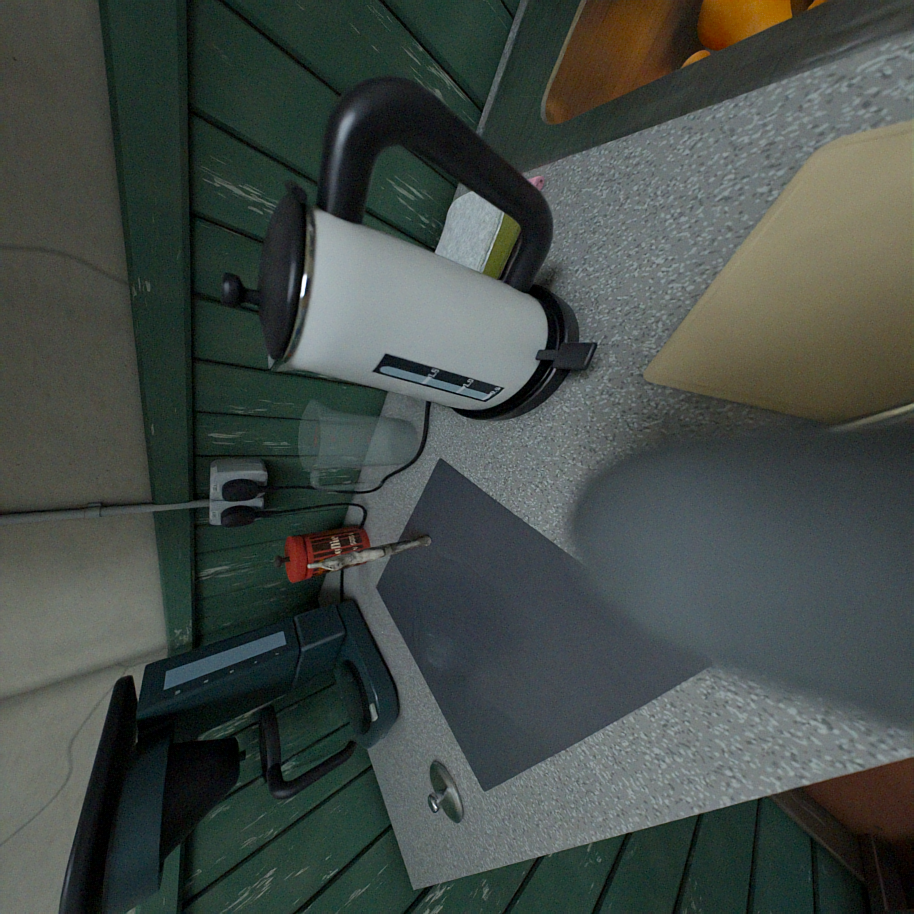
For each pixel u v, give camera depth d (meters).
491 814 0.325
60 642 0.505
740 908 0.526
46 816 0.424
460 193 0.382
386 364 0.196
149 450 0.385
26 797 0.433
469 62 0.322
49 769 0.461
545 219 0.194
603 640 0.235
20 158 0.227
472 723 0.349
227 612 0.682
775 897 0.551
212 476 0.416
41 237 0.253
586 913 0.475
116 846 0.293
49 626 0.476
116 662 0.600
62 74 0.215
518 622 0.299
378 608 0.546
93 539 0.428
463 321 0.195
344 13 0.262
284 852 0.451
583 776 0.247
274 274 0.150
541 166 0.288
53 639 0.495
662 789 0.204
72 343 0.299
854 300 0.145
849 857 0.631
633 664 0.218
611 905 0.489
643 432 0.216
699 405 0.192
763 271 0.169
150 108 0.235
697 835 0.604
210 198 0.287
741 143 0.179
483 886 0.472
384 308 0.167
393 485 0.509
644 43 0.296
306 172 0.312
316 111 0.289
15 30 0.199
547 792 0.272
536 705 0.282
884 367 0.138
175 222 0.277
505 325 0.215
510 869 0.495
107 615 0.520
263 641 0.500
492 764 0.323
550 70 0.279
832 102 0.152
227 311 0.347
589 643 0.244
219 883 0.413
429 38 0.297
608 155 0.239
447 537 0.390
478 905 0.454
